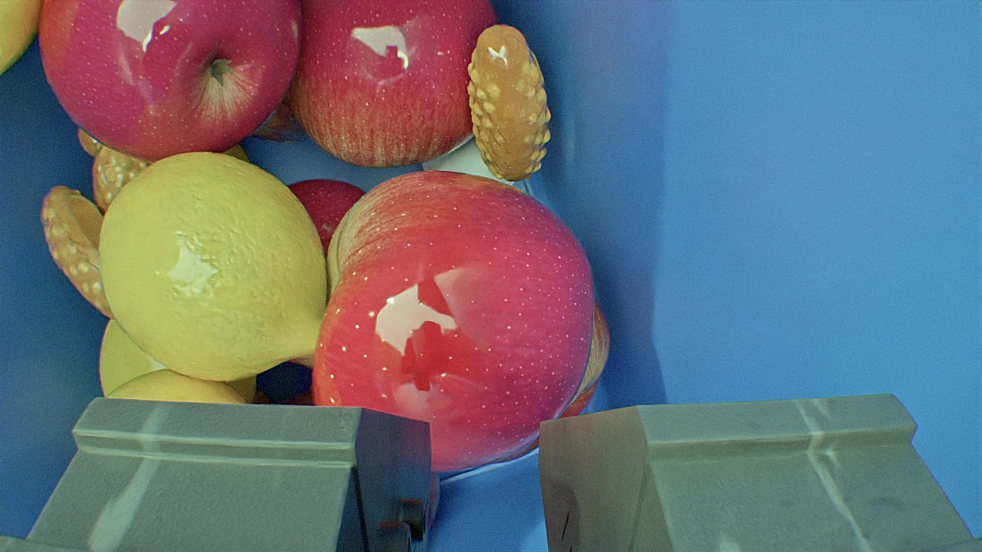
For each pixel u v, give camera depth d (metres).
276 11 0.187
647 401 0.272
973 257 0.070
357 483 0.055
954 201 0.071
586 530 0.084
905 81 0.072
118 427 0.054
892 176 0.081
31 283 0.230
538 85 0.222
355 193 0.276
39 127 0.260
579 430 0.091
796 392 0.133
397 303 0.160
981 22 0.056
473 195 0.177
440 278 0.161
